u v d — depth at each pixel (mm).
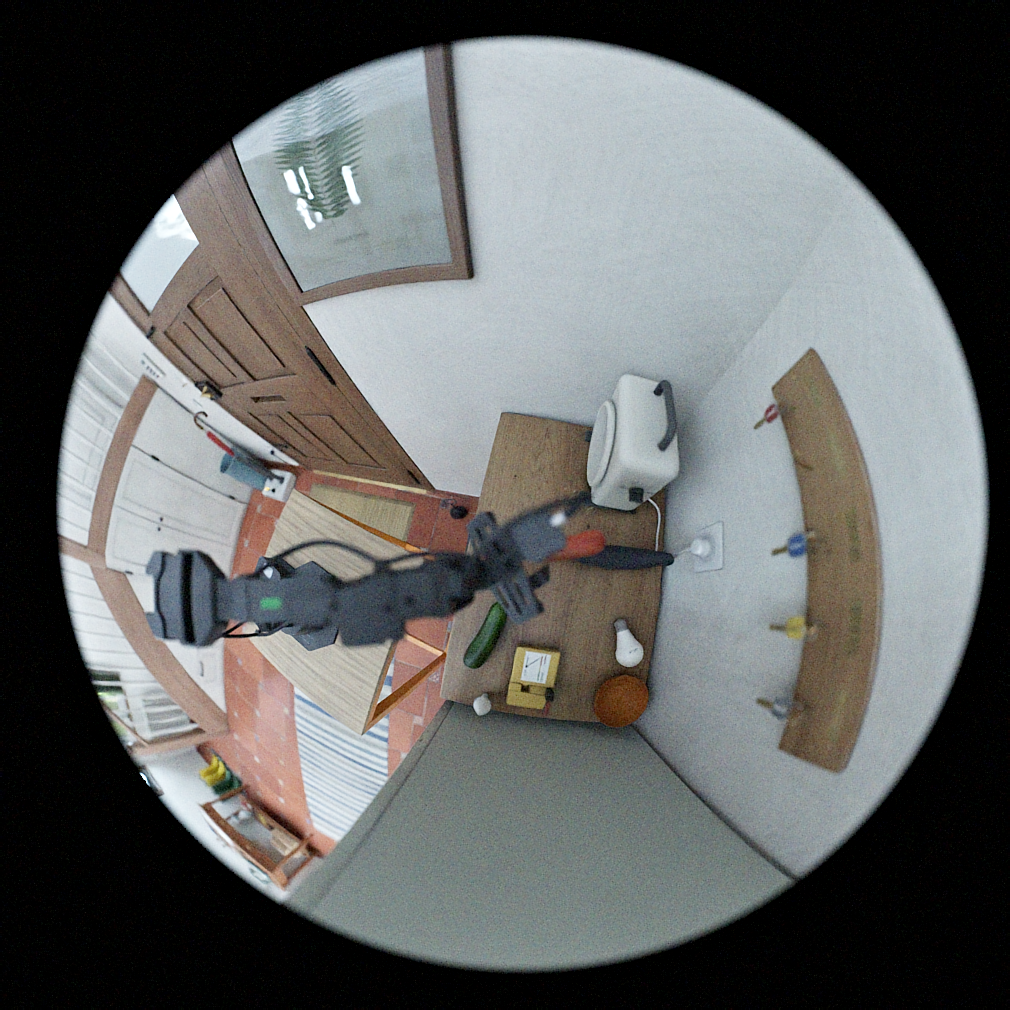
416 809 163
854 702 64
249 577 164
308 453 1297
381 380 629
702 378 437
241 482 1314
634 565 487
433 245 276
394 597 212
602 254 269
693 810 156
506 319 420
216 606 133
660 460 385
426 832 130
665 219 188
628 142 97
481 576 289
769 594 251
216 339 381
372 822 118
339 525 544
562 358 492
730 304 268
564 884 74
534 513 206
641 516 600
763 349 281
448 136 102
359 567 516
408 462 1160
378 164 126
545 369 531
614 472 432
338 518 549
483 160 147
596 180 162
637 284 302
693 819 138
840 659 104
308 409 803
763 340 277
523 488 618
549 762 320
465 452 988
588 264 291
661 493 618
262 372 588
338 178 126
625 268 282
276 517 1500
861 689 64
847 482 141
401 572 229
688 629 421
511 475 628
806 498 202
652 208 179
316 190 131
